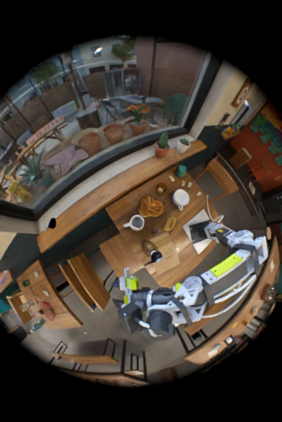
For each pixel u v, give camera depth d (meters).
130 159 0.485
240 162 1.179
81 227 0.755
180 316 0.115
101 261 1.168
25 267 0.516
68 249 1.074
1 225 0.159
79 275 0.395
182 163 0.925
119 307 0.204
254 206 1.164
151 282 1.098
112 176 0.458
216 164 0.600
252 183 1.315
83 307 0.948
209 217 0.560
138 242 0.527
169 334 0.073
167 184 0.614
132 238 0.532
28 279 0.411
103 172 0.465
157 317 0.111
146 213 0.525
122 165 0.475
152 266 0.492
